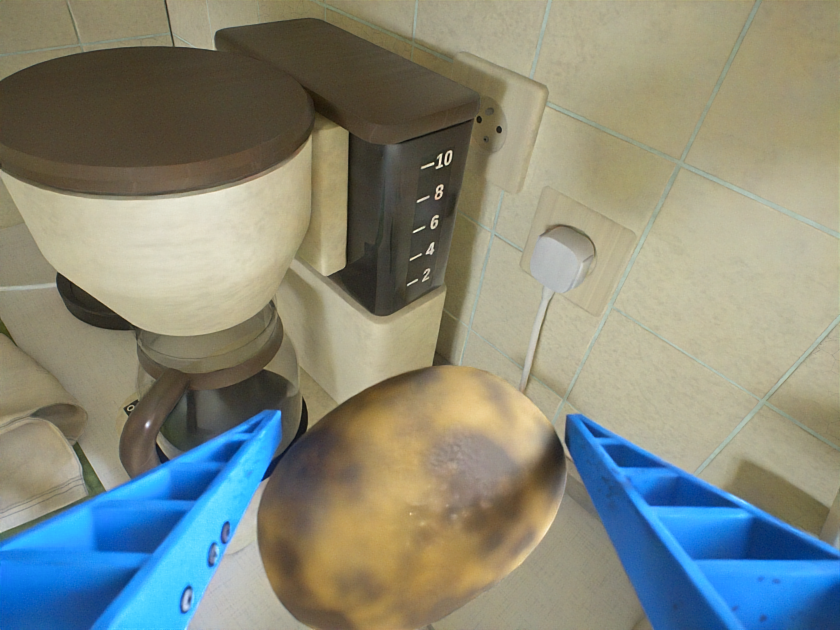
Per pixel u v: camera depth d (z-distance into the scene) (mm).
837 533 224
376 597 110
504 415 122
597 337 391
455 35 364
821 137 242
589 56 304
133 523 89
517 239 404
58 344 537
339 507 111
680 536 89
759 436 331
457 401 121
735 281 300
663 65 278
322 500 113
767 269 285
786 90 244
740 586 74
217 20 580
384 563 109
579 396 430
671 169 298
